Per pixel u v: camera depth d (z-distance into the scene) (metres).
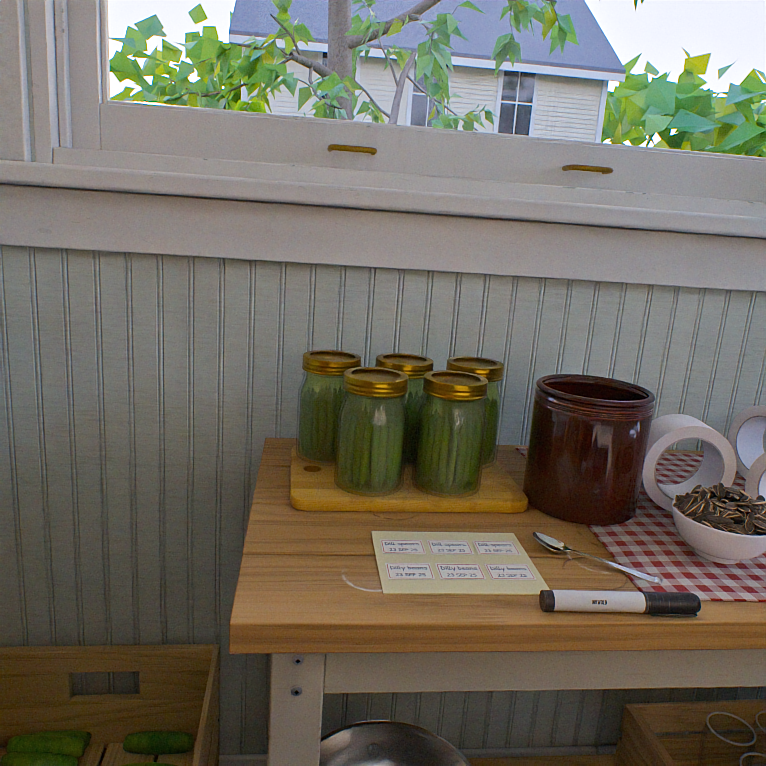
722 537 0.627
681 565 0.648
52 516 0.960
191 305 0.908
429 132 0.930
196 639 1.033
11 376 0.906
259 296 0.914
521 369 0.980
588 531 0.712
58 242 0.855
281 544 0.638
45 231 0.850
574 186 0.969
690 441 1.038
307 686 0.556
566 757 1.040
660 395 1.014
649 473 0.763
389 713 1.103
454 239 0.907
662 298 0.976
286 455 0.874
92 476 0.952
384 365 0.799
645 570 0.633
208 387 0.938
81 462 0.945
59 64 0.844
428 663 0.577
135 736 0.987
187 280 0.899
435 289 0.937
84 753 0.981
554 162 0.958
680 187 0.986
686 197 0.944
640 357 0.995
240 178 0.834
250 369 0.938
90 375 0.917
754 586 0.617
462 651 0.539
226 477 0.973
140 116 0.886
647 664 0.602
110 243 0.862
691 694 1.160
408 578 0.589
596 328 0.976
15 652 0.952
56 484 0.949
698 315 0.988
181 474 0.965
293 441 0.930
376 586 0.577
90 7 0.849
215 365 0.931
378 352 0.951
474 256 0.916
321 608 0.539
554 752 1.145
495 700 1.119
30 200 0.839
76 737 0.973
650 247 0.939
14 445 0.929
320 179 0.886
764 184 0.998
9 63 0.798
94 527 0.971
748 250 0.955
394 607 0.547
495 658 0.583
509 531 0.699
